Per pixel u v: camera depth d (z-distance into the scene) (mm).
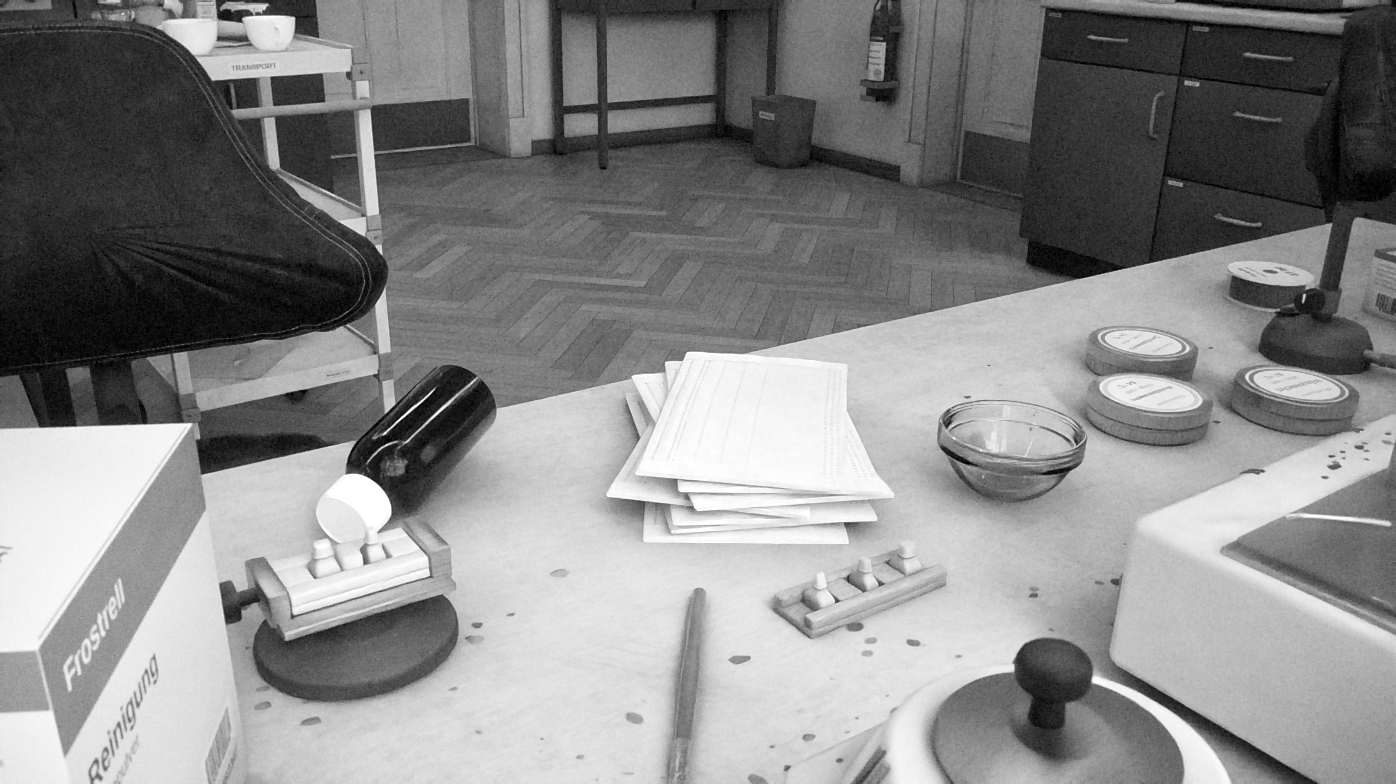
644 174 5450
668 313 3530
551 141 5874
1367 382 774
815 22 5667
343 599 447
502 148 5812
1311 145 2295
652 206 4843
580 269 3954
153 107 1155
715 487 550
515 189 5101
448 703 440
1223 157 3377
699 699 445
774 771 408
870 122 5493
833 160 5735
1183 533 424
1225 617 410
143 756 302
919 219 4719
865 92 5480
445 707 438
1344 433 513
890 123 5386
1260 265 950
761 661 469
